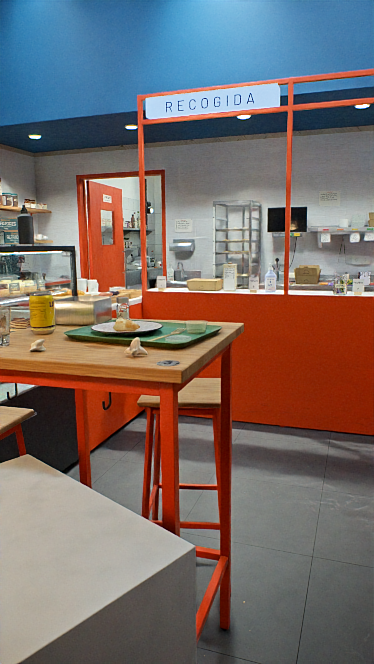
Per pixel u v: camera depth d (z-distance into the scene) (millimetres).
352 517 2329
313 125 4736
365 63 3544
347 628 1651
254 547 2108
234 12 3773
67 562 676
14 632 552
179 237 5567
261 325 3416
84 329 1341
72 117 4362
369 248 4938
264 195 5183
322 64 3637
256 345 3452
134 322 1319
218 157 5270
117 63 4144
